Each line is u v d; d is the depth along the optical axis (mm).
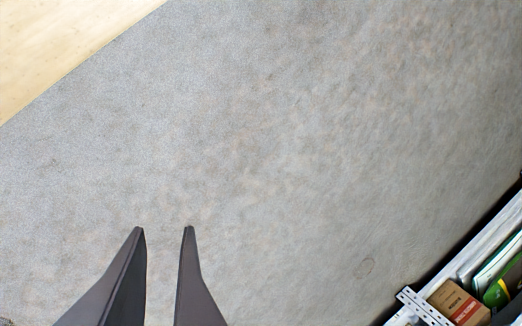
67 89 1076
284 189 1585
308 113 1493
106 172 1224
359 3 1403
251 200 1531
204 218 1464
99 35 225
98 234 1292
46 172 1136
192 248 156
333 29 1398
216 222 1496
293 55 1366
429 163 1958
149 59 1150
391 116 1703
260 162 1480
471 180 2209
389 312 2359
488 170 2259
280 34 1312
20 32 205
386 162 1803
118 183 1257
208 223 1481
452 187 2142
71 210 1217
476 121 2013
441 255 2381
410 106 1734
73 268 1296
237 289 1685
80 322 126
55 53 218
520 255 2249
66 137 1126
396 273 2216
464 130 1992
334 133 1591
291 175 1573
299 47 1364
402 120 1745
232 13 1209
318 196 1687
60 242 1240
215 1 1170
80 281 1327
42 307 1296
